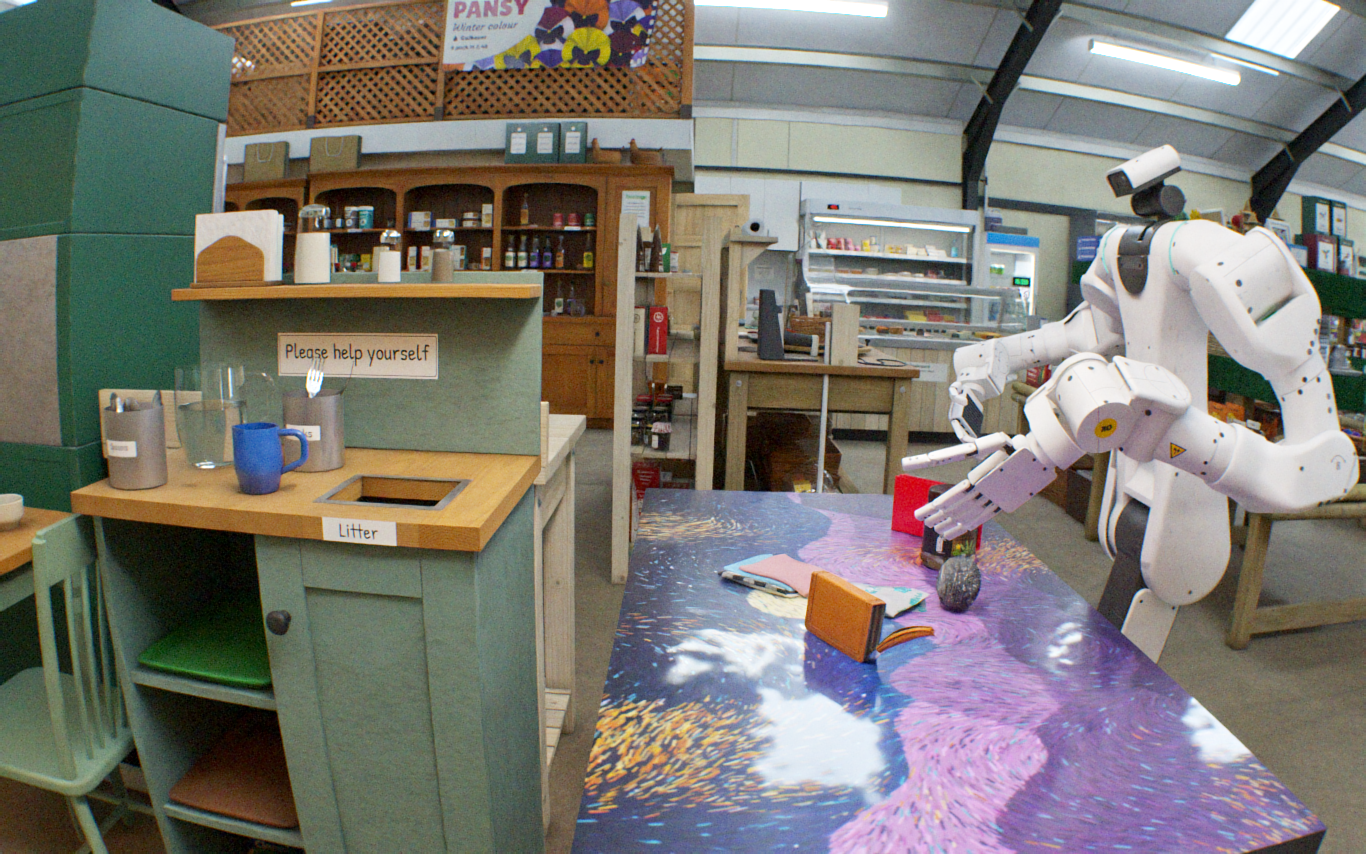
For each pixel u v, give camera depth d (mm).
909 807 762
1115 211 9453
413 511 1107
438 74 6810
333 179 6809
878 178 9417
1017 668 1065
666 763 847
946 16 7495
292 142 6889
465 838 1147
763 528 1704
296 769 1137
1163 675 1009
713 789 801
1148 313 1187
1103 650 1105
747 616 1255
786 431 4494
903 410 3415
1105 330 1637
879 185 9487
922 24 7671
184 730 1309
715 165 9441
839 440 6857
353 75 6917
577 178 6796
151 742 1194
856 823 739
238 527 1062
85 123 1527
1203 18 6712
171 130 1904
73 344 1593
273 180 6759
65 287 1563
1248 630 2742
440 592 1085
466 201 7180
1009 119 9183
